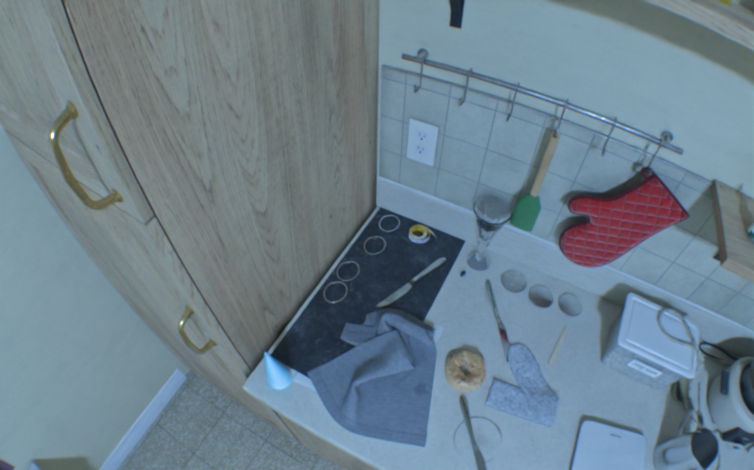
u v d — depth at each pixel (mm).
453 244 1063
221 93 480
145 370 1437
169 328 990
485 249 1055
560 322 911
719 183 601
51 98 360
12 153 714
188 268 552
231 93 497
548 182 827
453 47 731
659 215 666
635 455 674
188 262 547
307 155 735
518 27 639
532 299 947
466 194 972
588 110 644
